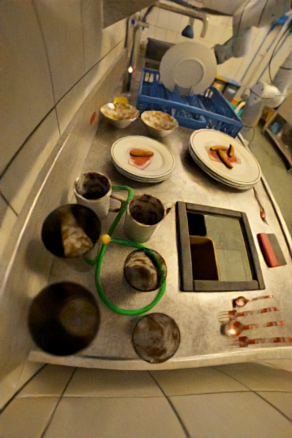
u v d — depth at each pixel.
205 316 0.323
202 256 0.861
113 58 0.700
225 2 0.779
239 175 0.556
